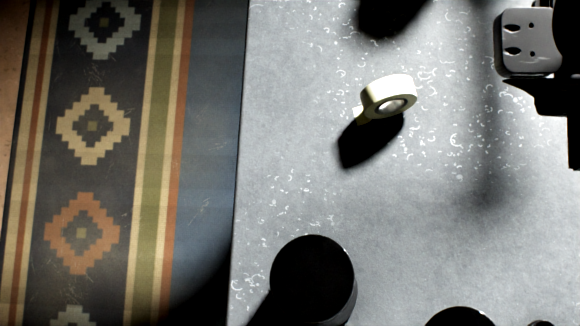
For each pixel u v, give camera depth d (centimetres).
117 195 202.9
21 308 198.9
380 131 119.4
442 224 116.0
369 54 122.0
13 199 204.8
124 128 206.4
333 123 120.2
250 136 120.8
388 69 121.3
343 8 123.8
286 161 119.6
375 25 122.8
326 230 117.1
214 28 210.1
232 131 204.0
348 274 109.5
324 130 120.1
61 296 198.8
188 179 202.4
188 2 212.1
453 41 121.4
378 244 116.1
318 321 108.6
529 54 86.0
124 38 211.5
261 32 124.0
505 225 115.2
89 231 201.6
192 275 197.4
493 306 113.1
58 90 209.9
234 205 119.0
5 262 201.6
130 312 196.7
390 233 116.3
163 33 210.9
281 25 124.0
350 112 120.4
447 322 107.2
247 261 117.0
